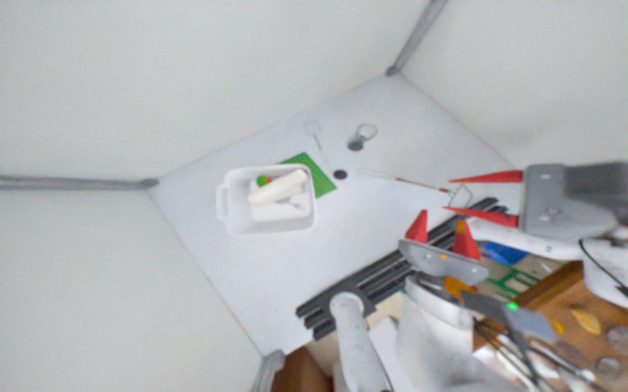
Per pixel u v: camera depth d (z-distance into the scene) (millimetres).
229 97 411
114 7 198
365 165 606
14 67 204
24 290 264
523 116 478
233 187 451
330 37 389
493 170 601
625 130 361
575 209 137
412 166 605
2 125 251
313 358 1127
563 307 585
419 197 582
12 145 282
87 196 431
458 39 468
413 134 631
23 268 278
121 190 516
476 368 145
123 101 301
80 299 301
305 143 625
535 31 359
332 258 542
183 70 301
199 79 331
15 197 330
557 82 386
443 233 529
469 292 152
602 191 98
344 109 653
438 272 194
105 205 450
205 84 348
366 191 587
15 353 225
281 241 554
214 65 320
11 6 167
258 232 407
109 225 423
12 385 210
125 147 400
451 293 173
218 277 532
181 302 424
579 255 303
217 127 495
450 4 430
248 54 332
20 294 259
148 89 303
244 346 468
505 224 174
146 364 307
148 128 381
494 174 205
